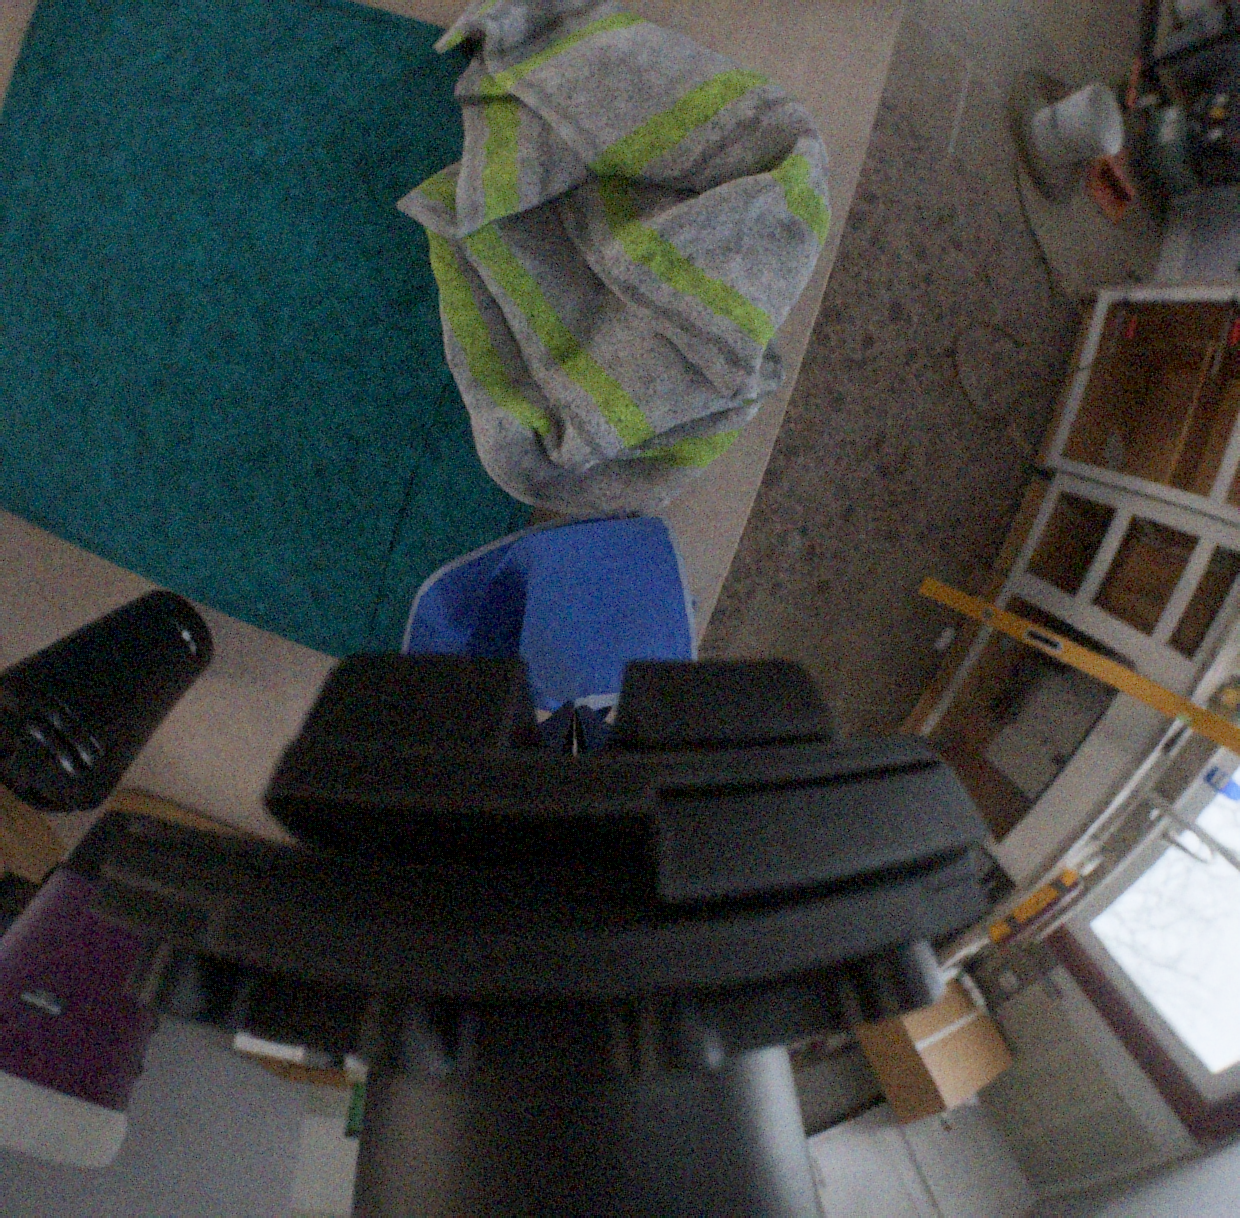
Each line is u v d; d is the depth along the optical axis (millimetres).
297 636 245
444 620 243
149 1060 748
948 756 1771
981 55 655
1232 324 645
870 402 1167
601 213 167
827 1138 1047
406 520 230
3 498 148
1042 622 1528
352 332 181
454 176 146
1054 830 1027
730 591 1363
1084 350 1082
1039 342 1143
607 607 171
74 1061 93
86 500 172
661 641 177
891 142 809
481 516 238
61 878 167
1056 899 1037
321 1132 849
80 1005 119
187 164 114
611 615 168
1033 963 1238
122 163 100
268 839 325
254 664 251
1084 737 1073
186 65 86
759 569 1348
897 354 1111
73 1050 97
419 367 197
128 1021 138
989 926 1108
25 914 132
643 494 243
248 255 148
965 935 1205
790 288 189
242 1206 509
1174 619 814
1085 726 1411
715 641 1437
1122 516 994
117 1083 107
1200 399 854
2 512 154
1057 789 1059
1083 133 645
